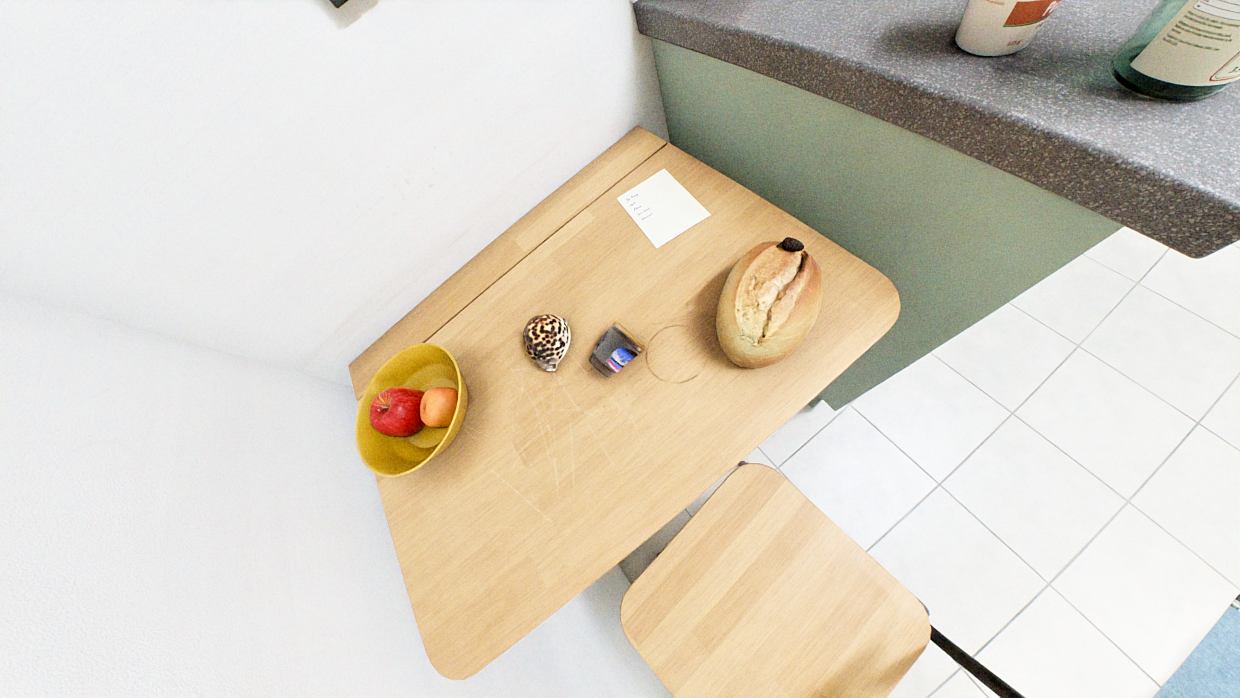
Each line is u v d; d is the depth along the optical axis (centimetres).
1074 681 62.4
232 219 34.0
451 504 39.7
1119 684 60.0
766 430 32.9
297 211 37.2
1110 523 69.7
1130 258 87.3
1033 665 65.4
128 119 25.2
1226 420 69.0
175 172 29.0
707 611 51.4
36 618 18.2
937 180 29.4
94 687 18.4
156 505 27.0
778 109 38.5
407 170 41.4
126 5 21.5
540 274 49.5
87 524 22.8
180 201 30.5
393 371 45.6
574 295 46.1
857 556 48.5
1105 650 62.6
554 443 38.8
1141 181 17.7
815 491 91.0
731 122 46.3
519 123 45.5
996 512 77.3
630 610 54.5
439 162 43.0
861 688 42.7
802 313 29.4
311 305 45.3
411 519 40.5
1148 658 60.0
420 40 33.4
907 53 25.4
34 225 25.3
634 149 54.1
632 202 49.5
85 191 26.1
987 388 87.4
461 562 36.6
